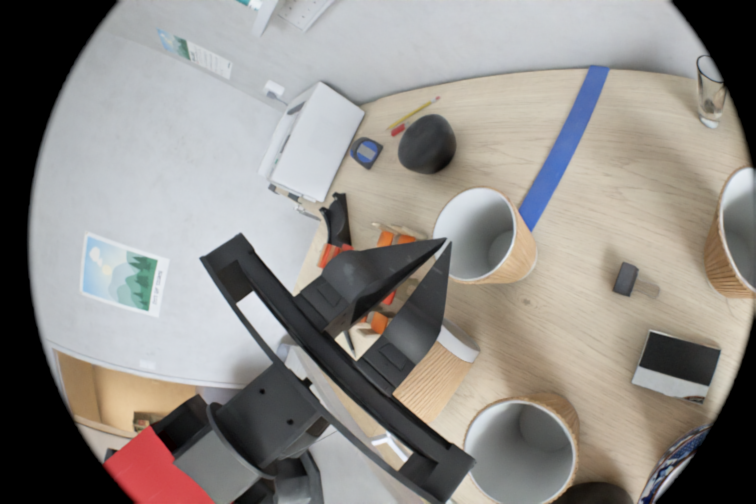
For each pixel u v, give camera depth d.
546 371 0.257
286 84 0.976
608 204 0.257
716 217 0.105
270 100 1.273
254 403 0.083
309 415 0.086
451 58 0.490
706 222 0.162
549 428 0.227
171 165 1.157
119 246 1.058
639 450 0.148
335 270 0.109
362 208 0.630
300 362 0.568
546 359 0.262
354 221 0.639
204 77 1.111
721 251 0.100
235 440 0.072
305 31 0.558
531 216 0.326
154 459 0.053
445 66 0.526
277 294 0.105
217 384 1.633
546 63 0.375
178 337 1.401
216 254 0.107
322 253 0.507
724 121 0.139
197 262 1.393
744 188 0.091
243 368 1.757
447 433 0.313
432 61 0.527
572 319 0.256
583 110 0.299
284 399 0.087
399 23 0.438
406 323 0.101
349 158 0.769
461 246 0.323
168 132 1.092
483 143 0.423
